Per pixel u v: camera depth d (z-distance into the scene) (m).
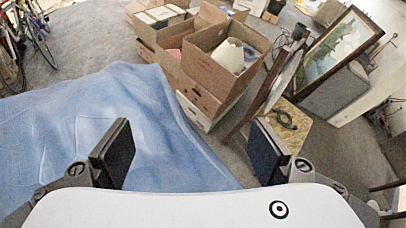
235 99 1.260
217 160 0.359
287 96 1.701
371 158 1.519
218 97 0.909
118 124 0.084
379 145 1.704
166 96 0.423
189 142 0.351
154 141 0.236
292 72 0.955
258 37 1.024
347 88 1.258
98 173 0.060
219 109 0.988
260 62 1.013
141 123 0.238
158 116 0.327
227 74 0.748
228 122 1.397
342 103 1.410
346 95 1.317
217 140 1.281
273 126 0.916
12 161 0.136
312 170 0.060
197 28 1.369
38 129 0.176
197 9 1.781
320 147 1.448
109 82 0.265
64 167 0.169
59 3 2.099
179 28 1.323
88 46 1.577
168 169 0.230
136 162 0.211
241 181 1.127
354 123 1.810
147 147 0.222
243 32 1.080
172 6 1.460
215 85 0.861
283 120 0.959
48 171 0.156
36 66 1.266
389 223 0.982
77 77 1.320
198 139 0.381
